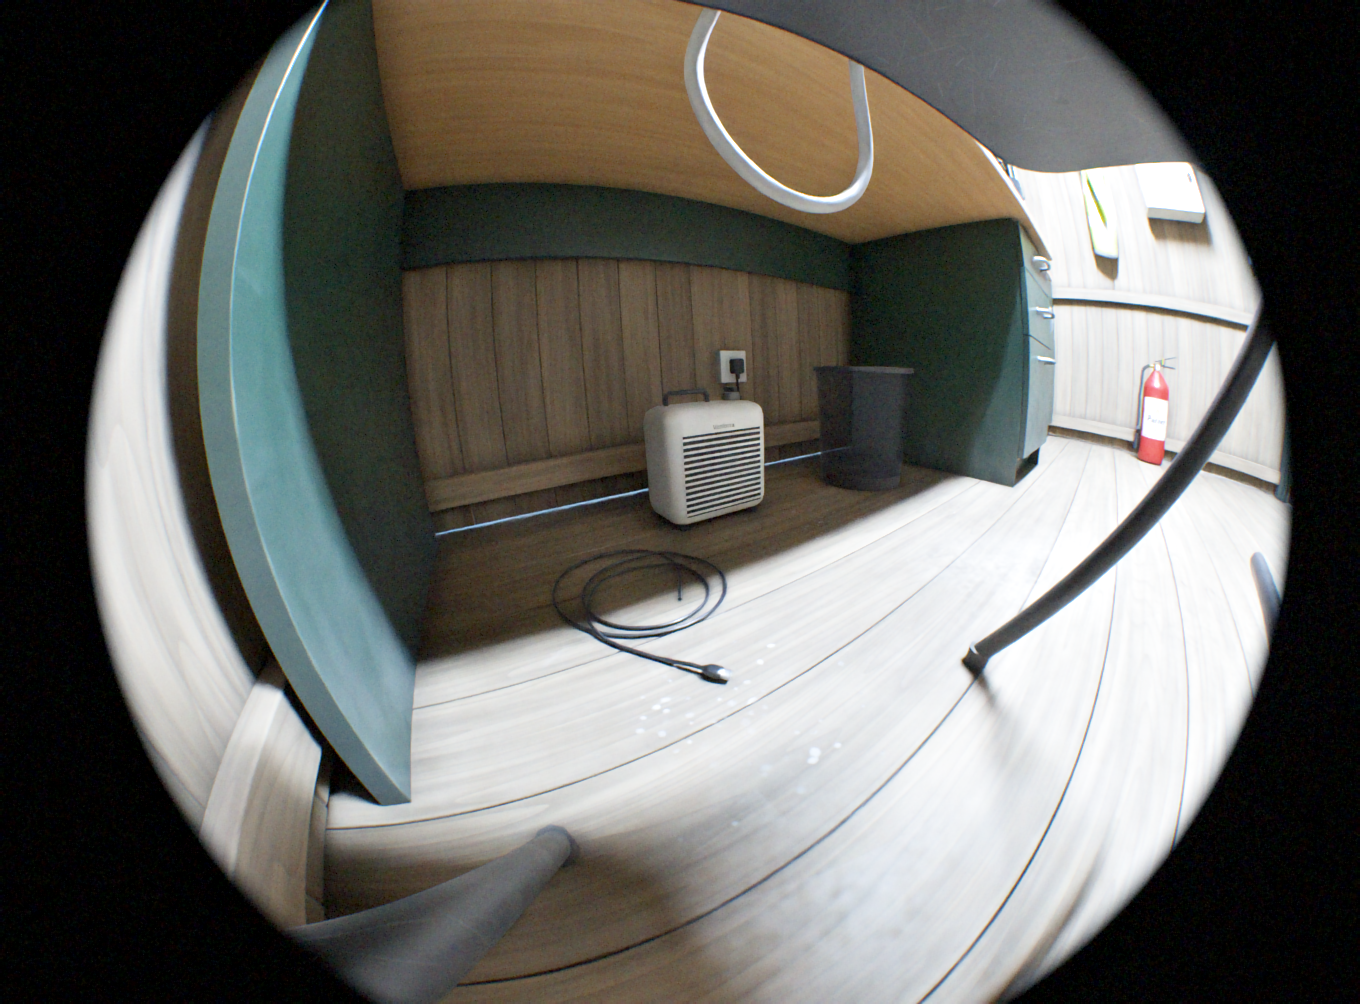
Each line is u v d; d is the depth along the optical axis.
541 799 0.214
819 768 0.234
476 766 0.234
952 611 0.392
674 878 0.159
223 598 0.122
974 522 0.630
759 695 0.320
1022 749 0.189
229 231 0.069
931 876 0.125
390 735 0.207
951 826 0.155
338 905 0.070
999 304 0.720
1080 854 0.077
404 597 0.376
